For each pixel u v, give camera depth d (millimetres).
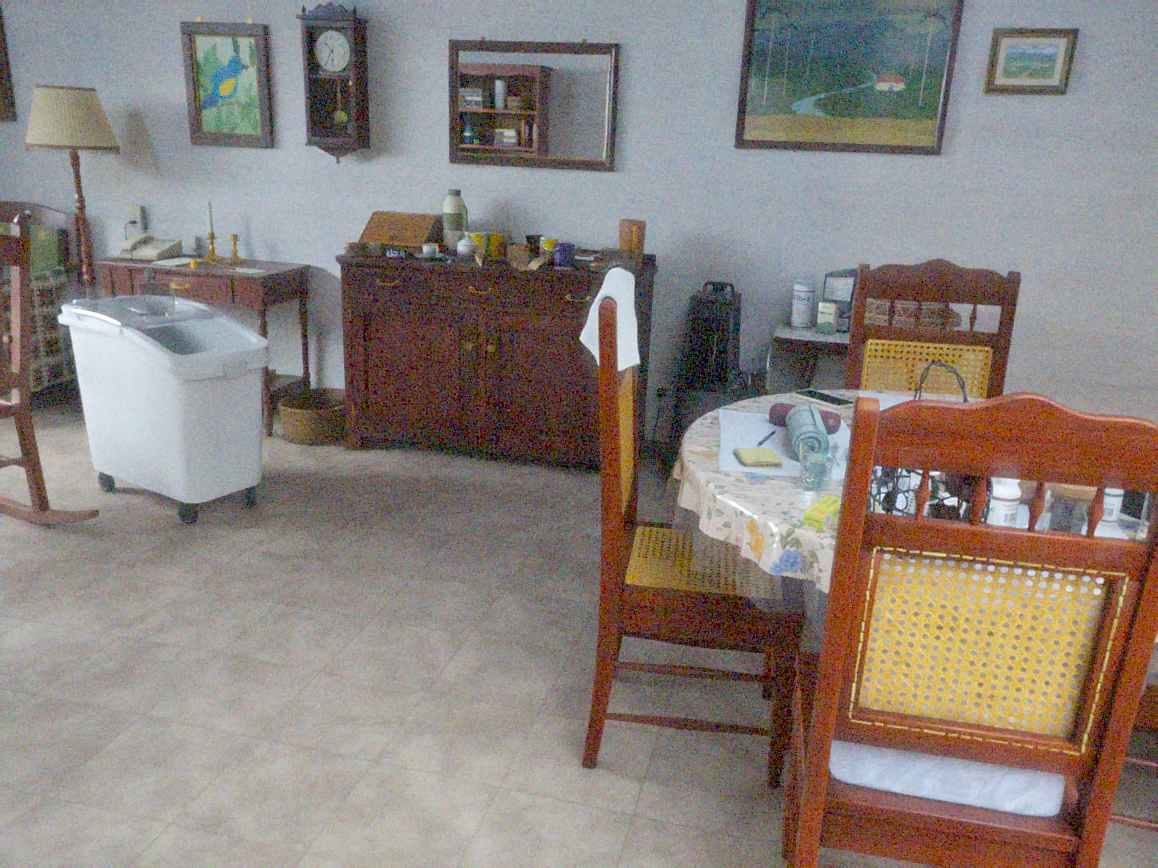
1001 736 1392
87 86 4619
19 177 4854
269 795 2107
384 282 4044
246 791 2117
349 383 4226
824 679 1403
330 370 4721
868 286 2646
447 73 4169
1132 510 1785
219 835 1987
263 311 4270
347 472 4038
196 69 4436
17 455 4080
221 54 4392
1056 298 3815
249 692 2475
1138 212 3664
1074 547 1274
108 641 2689
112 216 4784
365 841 1984
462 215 4184
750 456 1992
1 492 3688
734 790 2181
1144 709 1856
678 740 2350
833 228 3948
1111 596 1291
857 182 3877
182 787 2123
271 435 4446
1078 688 1368
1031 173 3715
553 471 4150
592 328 2108
